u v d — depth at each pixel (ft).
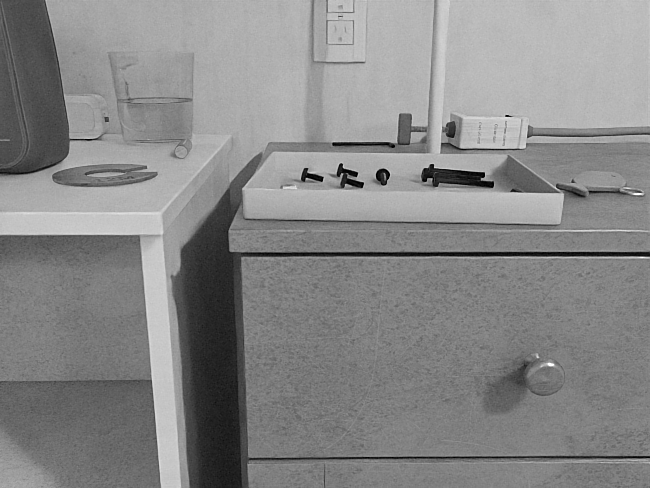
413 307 1.528
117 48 2.689
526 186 1.776
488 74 2.752
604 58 2.743
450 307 1.530
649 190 1.867
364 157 2.020
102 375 3.061
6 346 3.004
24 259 2.875
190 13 2.652
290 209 1.517
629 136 2.847
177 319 1.730
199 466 2.069
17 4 1.754
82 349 3.017
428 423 1.627
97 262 2.887
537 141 2.845
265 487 1.668
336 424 1.623
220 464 2.537
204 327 2.159
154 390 1.691
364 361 1.570
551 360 1.493
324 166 2.035
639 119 2.825
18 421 2.734
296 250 1.469
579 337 1.561
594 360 1.582
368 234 1.461
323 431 1.628
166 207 1.524
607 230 1.472
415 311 1.531
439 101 2.226
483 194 1.482
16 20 1.750
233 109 2.775
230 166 2.851
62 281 2.911
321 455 1.650
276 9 2.654
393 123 2.808
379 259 1.489
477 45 2.715
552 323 1.548
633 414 1.631
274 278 1.498
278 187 1.836
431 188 1.835
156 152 2.274
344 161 2.027
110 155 2.206
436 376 1.587
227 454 2.743
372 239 1.465
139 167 1.946
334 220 1.521
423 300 1.523
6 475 2.396
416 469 1.660
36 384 3.029
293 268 1.491
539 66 2.747
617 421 1.636
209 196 2.263
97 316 2.967
